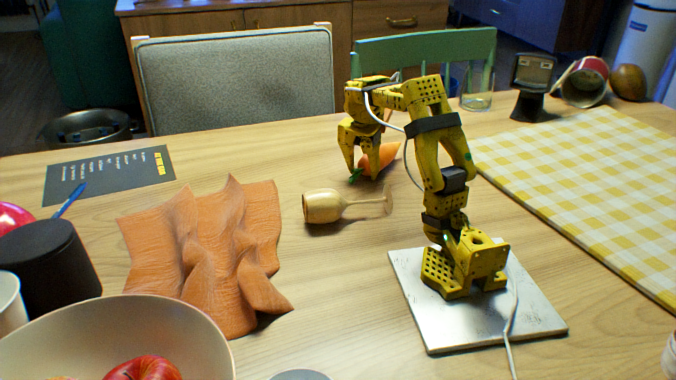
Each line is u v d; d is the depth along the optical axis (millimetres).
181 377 435
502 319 567
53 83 3306
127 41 1850
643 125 992
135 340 484
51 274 531
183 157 912
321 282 631
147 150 935
